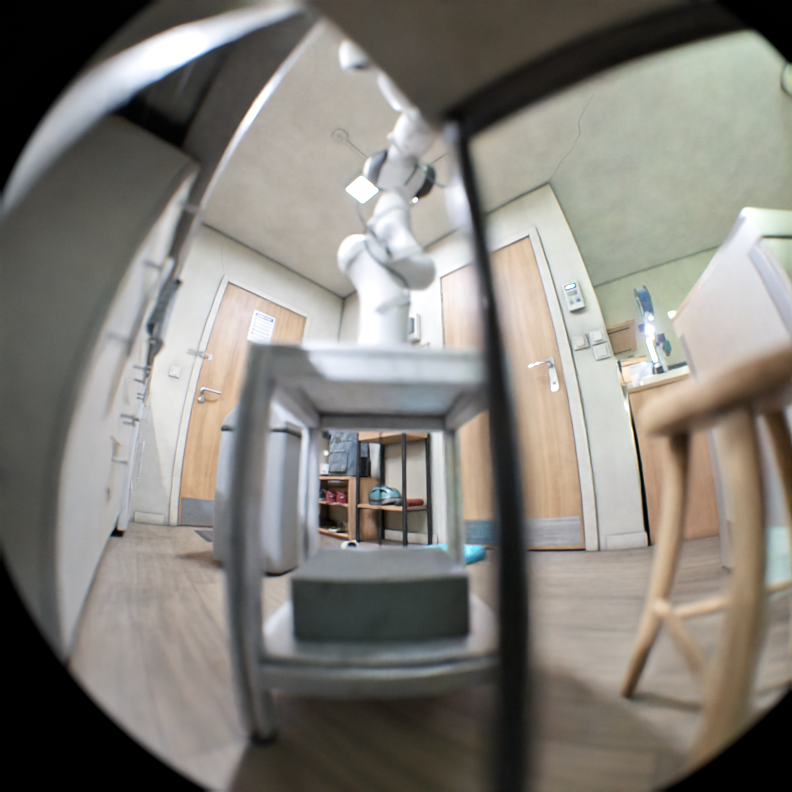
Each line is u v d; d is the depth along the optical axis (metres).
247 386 0.353
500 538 0.102
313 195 1.983
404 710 0.293
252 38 0.191
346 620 0.324
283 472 1.082
